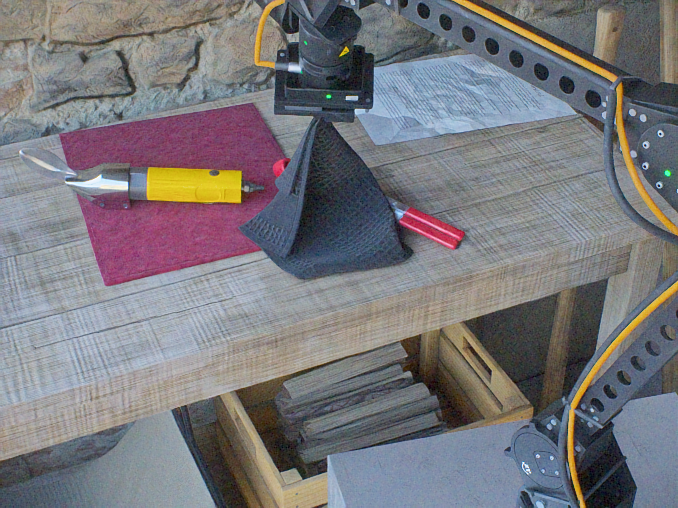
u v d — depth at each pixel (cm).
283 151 153.8
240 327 125.2
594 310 232.3
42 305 127.9
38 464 194.9
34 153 138.4
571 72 95.2
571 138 156.9
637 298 152.0
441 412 197.7
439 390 200.6
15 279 131.6
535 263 136.7
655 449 137.6
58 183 147.4
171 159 151.2
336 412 177.9
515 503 130.8
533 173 149.9
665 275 208.0
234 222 139.9
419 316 137.7
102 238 137.2
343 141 135.7
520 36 95.8
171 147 153.5
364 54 124.3
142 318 126.3
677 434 139.6
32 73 154.6
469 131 158.2
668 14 190.1
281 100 123.2
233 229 138.8
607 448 119.3
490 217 141.9
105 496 179.0
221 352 123.4
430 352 195.8
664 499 131.4
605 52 169.7
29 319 126.1
